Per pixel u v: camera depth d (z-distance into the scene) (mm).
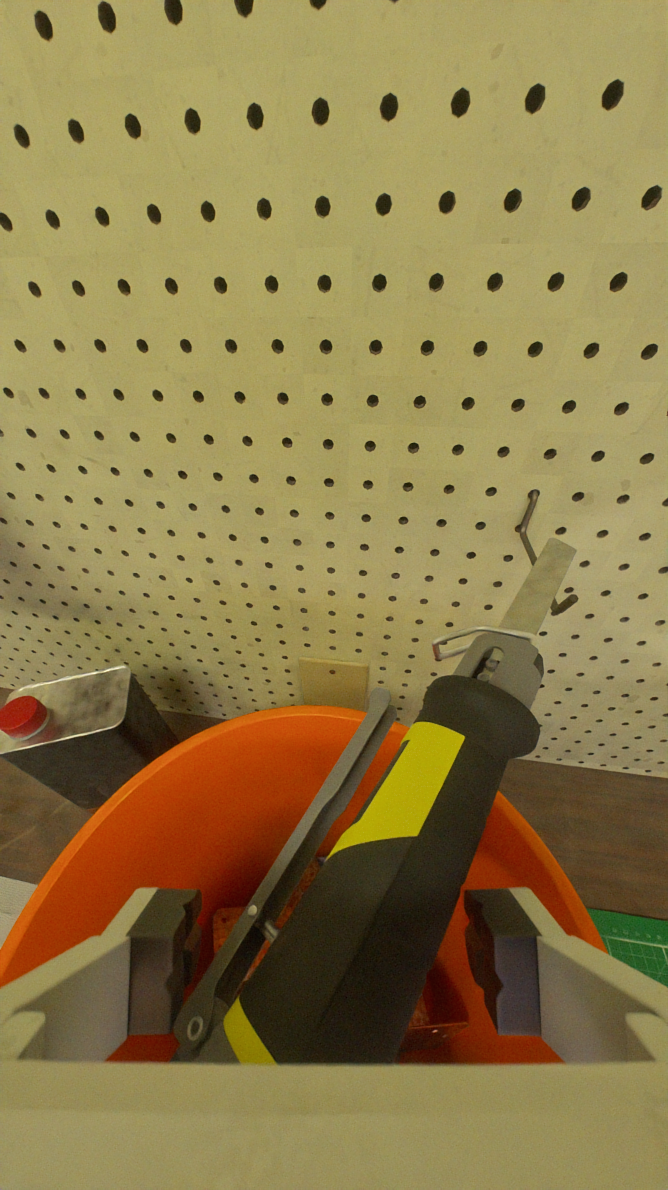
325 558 293
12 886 397
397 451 225
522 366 186
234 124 144
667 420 192
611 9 115
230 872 317
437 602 308
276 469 246
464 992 265
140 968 73
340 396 209
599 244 152
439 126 137
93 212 169
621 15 116
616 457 209
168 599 358
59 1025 62
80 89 143
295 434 228
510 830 189
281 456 239
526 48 123
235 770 255
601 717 387
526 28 120
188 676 457
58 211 170
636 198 142
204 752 230
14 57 140
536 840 180
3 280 193
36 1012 56
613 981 61
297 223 162
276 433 229
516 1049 197
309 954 73
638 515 230
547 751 454
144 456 254
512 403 219
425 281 169
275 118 142
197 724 526
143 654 437
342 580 306
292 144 146
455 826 87
